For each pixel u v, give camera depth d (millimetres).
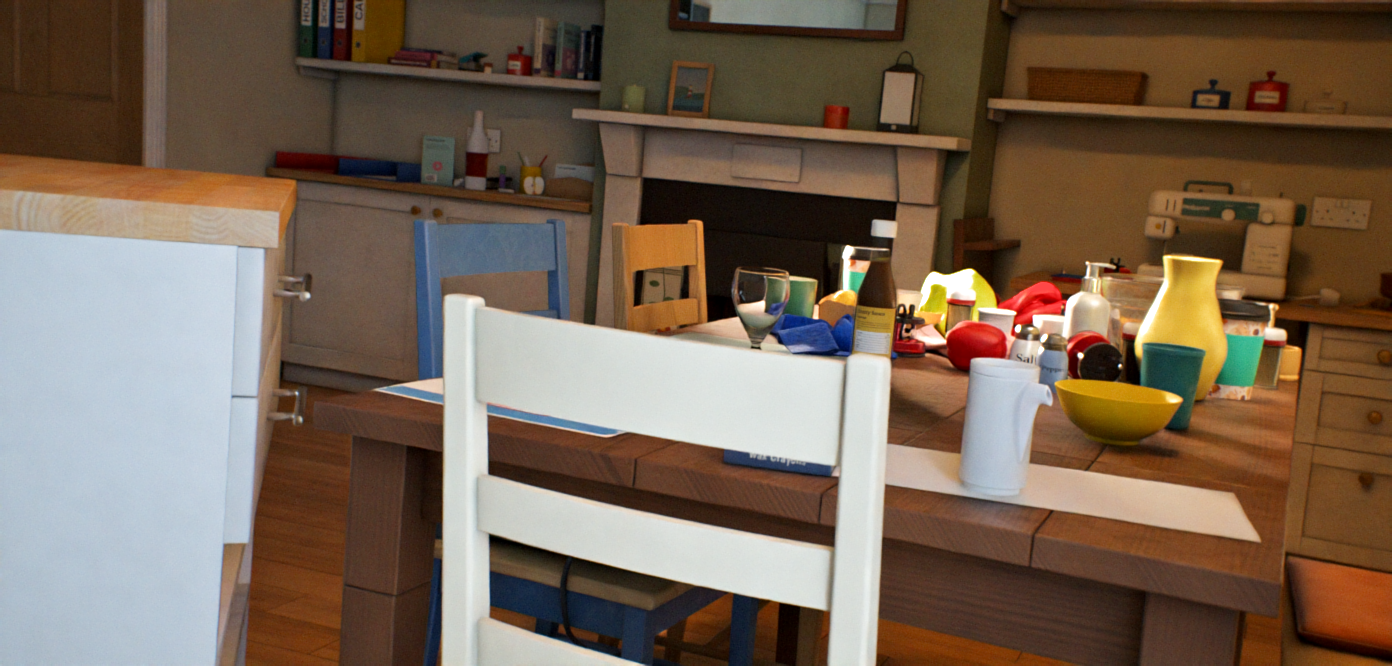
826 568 1009
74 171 1811
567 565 1877
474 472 1130
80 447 1435
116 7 4600
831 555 1005
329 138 5605
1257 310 1944
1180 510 1247
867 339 1731
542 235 2248
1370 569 3914
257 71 5197
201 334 1447
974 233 4309
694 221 2643
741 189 4541
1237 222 4050
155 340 1437
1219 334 1892
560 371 1063
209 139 5021
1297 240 4265
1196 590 1078
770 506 1210
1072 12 4458
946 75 4269
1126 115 4211
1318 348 3850
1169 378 1664
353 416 1378
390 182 5083
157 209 1419
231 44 5064
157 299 1431
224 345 1454
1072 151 4492
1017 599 1193
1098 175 4468
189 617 1487
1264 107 4119
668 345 1014
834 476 1258
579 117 4567
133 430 1445
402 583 1418
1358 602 2006
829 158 4397
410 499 1410
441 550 1971
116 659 1475
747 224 4543
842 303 2263
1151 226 4130
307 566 3255
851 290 2519
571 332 1050
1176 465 1459
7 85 4291
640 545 1060
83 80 4528
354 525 1422
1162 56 4366
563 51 4998
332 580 3171
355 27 5231
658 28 4633
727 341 2082
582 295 4846
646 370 1026
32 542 1437
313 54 5330
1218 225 4344
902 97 4176
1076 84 4274
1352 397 3838
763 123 4321
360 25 5222
